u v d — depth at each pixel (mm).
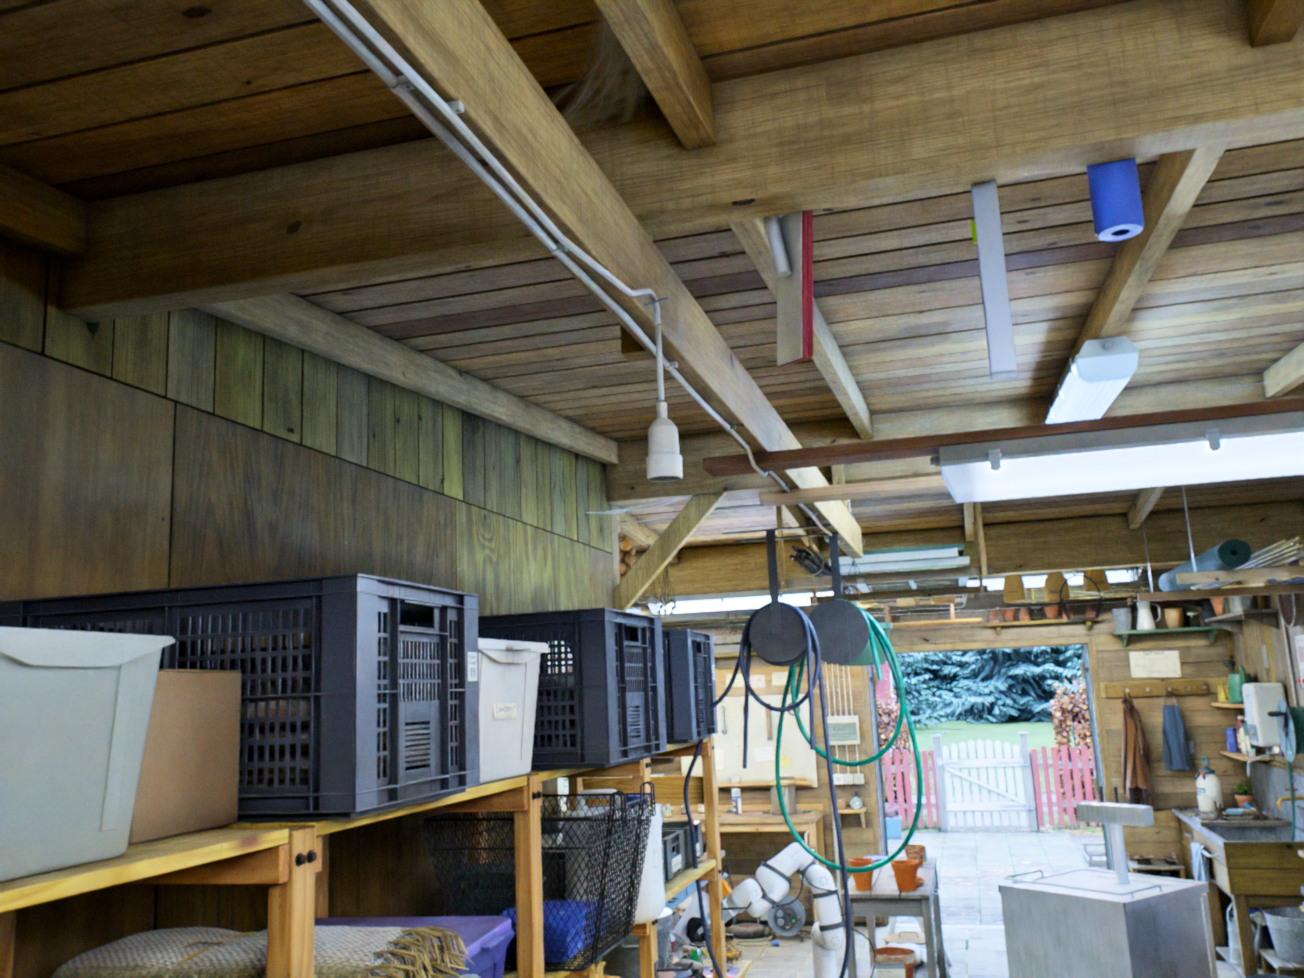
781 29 1438
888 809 13543
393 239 1674
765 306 2736
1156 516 6265
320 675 1481
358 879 2544
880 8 1403
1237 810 7416
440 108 885
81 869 1088
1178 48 1397
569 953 2226
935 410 4328
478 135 953
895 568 4917
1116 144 1415
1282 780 7198
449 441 3223
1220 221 2310
